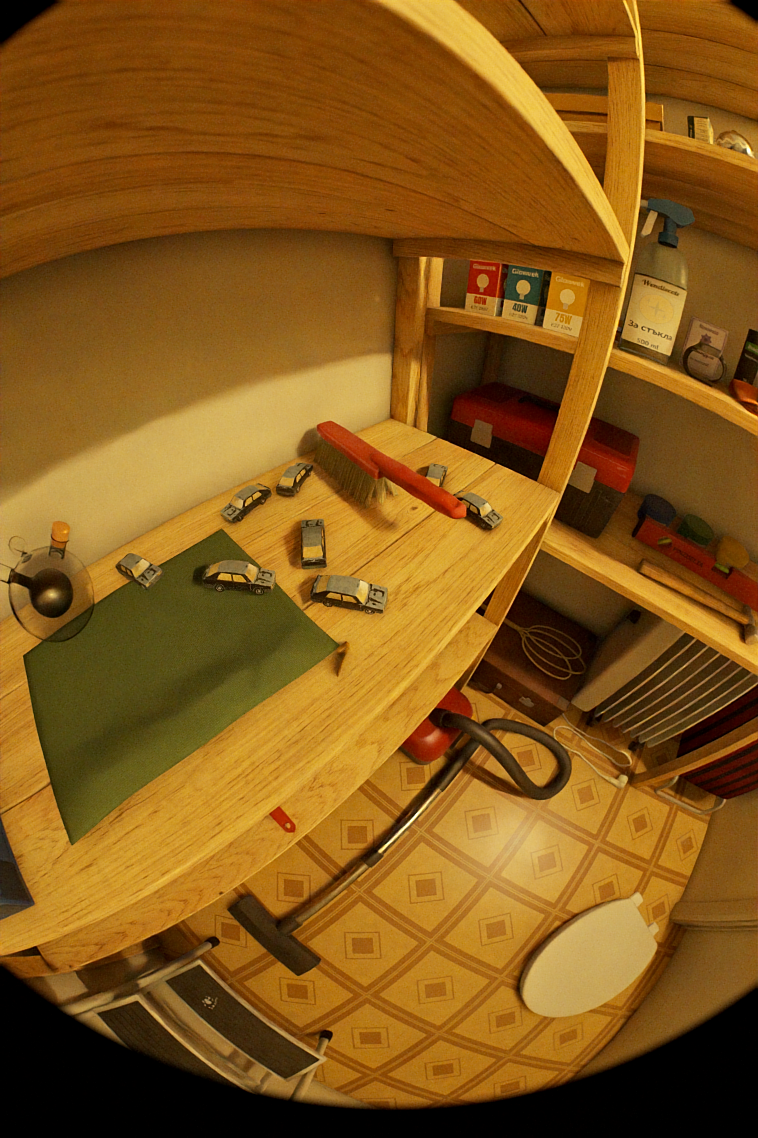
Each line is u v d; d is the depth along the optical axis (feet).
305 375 1.516
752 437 1.550
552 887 1.527
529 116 0.189
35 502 0.766
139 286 0.771
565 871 1.637
